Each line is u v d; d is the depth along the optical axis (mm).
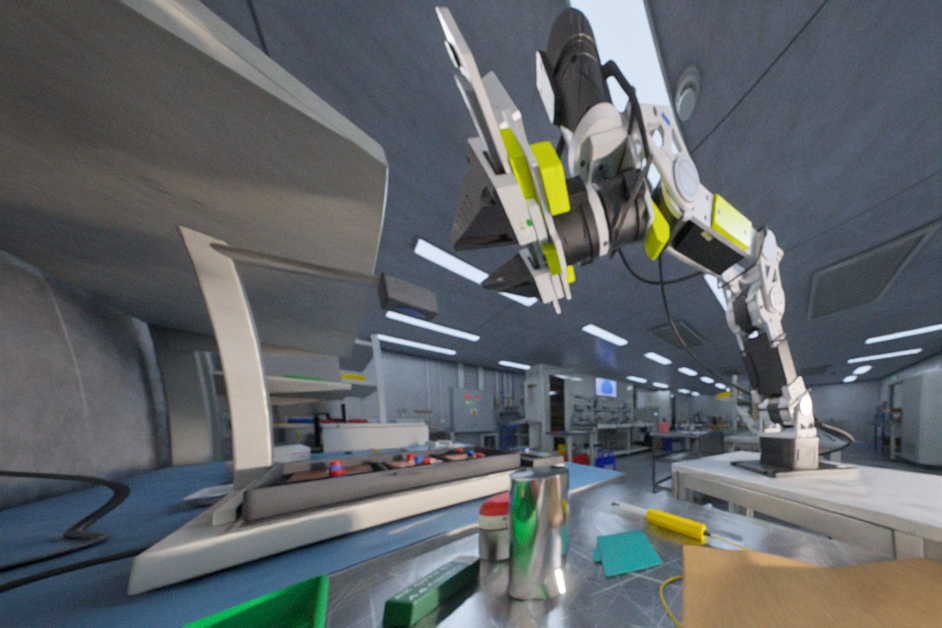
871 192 1595
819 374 7037
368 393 2768
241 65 282
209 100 318
